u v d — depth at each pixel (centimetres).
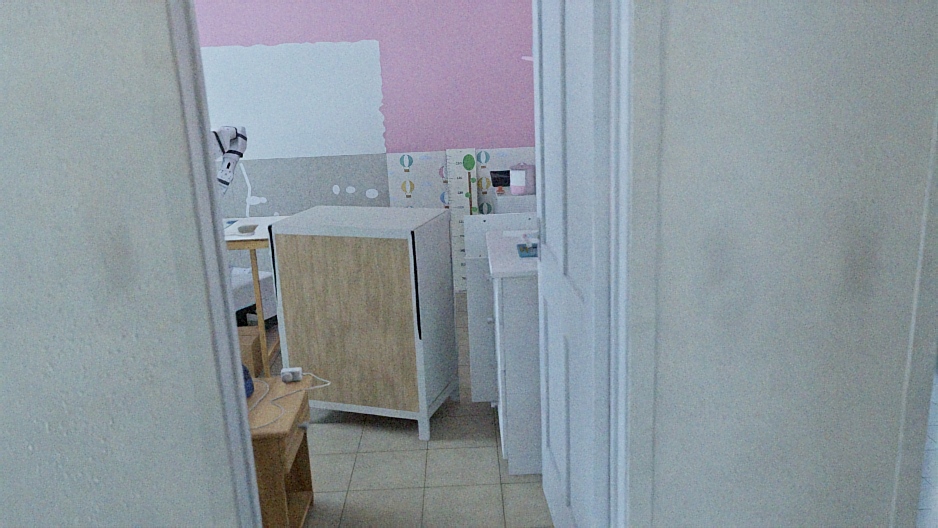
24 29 154.2
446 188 542.0
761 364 175.2
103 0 153.0
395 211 353.6
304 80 521.7
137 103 158.2
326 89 523.4
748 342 173.7
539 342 296.9
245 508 187.0
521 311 293.5
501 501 293.6
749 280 170.0
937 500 58.3
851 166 163.8
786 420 178.9
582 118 193.3
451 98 526.2
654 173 162.2
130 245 165.9
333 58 518.3
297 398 267.0
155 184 162.6
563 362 235.2
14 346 171.4
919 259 168.7
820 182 164.6
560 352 239.7
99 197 163.1
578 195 204.0
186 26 161.6
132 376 173.6
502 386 301.5
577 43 193.8
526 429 306.3
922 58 158.3
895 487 182.7
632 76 157.2
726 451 180.7
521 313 293.7
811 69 158.5
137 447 178.2
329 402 353.4
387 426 356.6
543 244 263.2
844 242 168.1
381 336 335.1
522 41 517.2
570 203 215.8
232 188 539.8
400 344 333.1
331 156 535.1
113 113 158.7
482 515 285.4
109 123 159.2
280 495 251.5
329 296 338.5
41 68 156.1
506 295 291.8
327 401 353.6
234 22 511.4
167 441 177.9
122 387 174.3
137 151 160.7
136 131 159.7
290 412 256.7
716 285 170.2
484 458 324.9
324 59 518.4
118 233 165.1
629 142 161.8
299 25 512.5
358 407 348.8
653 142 160.6
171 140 159.0
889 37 157.1
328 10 510.3
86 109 158.4
